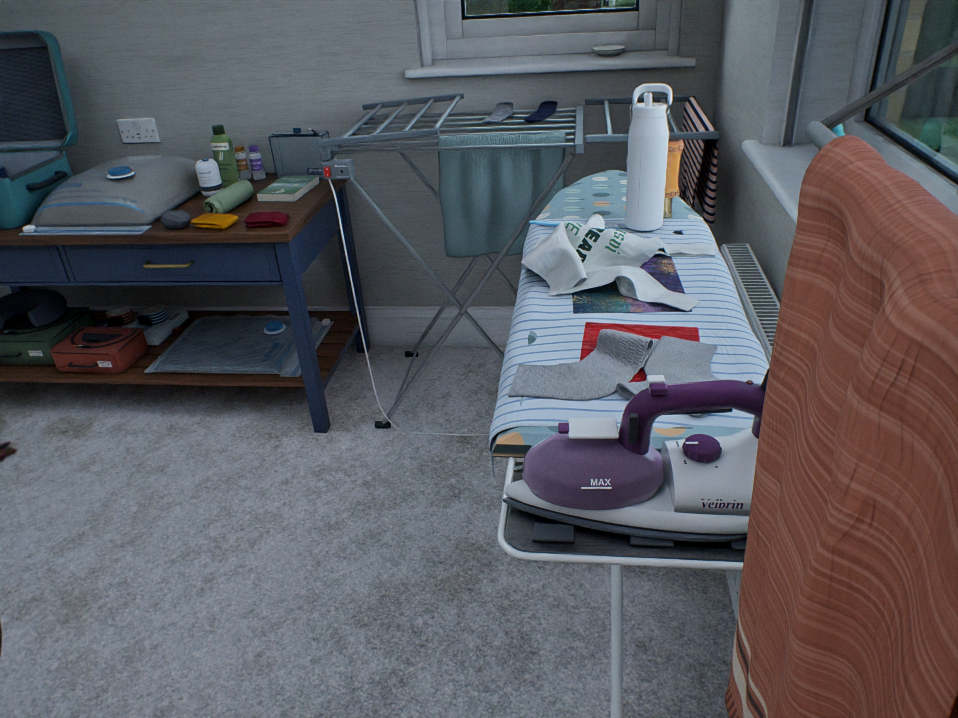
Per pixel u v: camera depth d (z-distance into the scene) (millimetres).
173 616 1803
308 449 2371
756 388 697
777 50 1623
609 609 1745
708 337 1041
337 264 2808
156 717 1565
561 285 1185
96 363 2510
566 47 2480
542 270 1205
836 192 366
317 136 2437
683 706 1517
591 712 1518
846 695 364
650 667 1602
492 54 2520
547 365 992
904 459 283
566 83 2373
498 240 2150
